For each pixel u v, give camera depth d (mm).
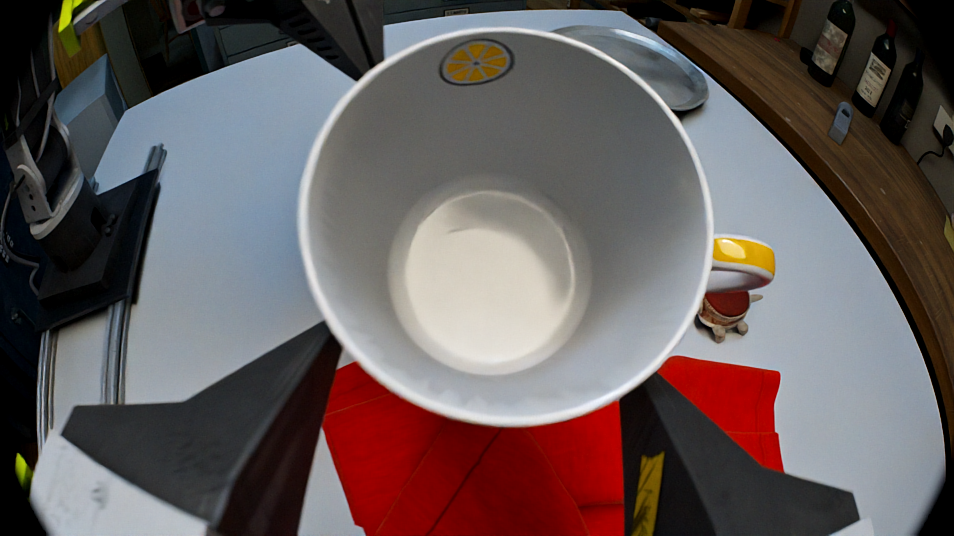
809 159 507
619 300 117
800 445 262
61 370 261
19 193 191
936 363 303
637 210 109
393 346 102
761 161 469
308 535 226
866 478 232
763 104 560
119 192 346
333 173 84
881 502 211
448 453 231
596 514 237
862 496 222
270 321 316
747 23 924
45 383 233
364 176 103
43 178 204
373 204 117
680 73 559
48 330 263
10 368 543
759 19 928
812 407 280
